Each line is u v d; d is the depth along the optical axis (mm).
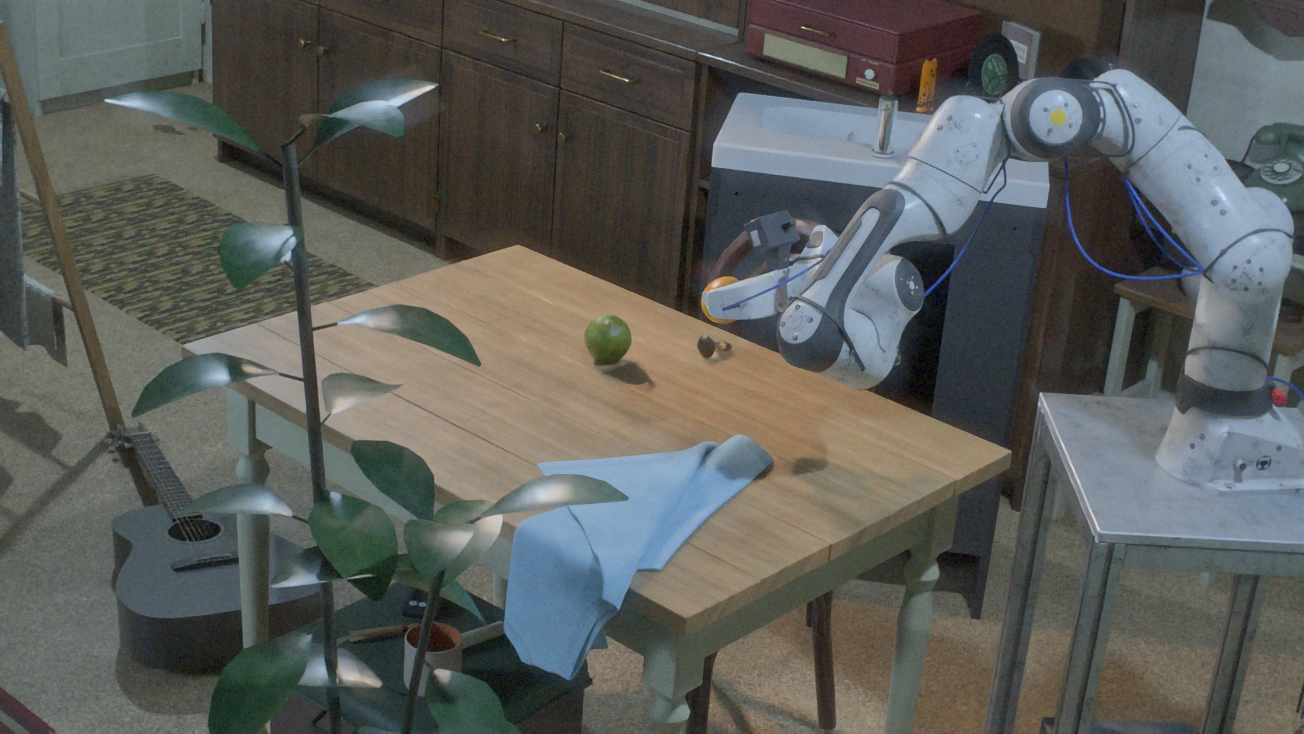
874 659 3772
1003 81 4299
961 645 3839
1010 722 3212
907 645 3004
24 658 3565
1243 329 2688
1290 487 2758
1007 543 4221
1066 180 2687
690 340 3178
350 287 5216
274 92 5728
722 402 2979
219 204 5718
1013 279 3637
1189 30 4201
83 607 3735
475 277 3353
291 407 2868
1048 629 3914
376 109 2050
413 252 5483
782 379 3068
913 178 2634
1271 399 2746
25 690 3475
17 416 4425
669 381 3033
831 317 2588
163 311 4993
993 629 3900
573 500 2165
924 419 2975
